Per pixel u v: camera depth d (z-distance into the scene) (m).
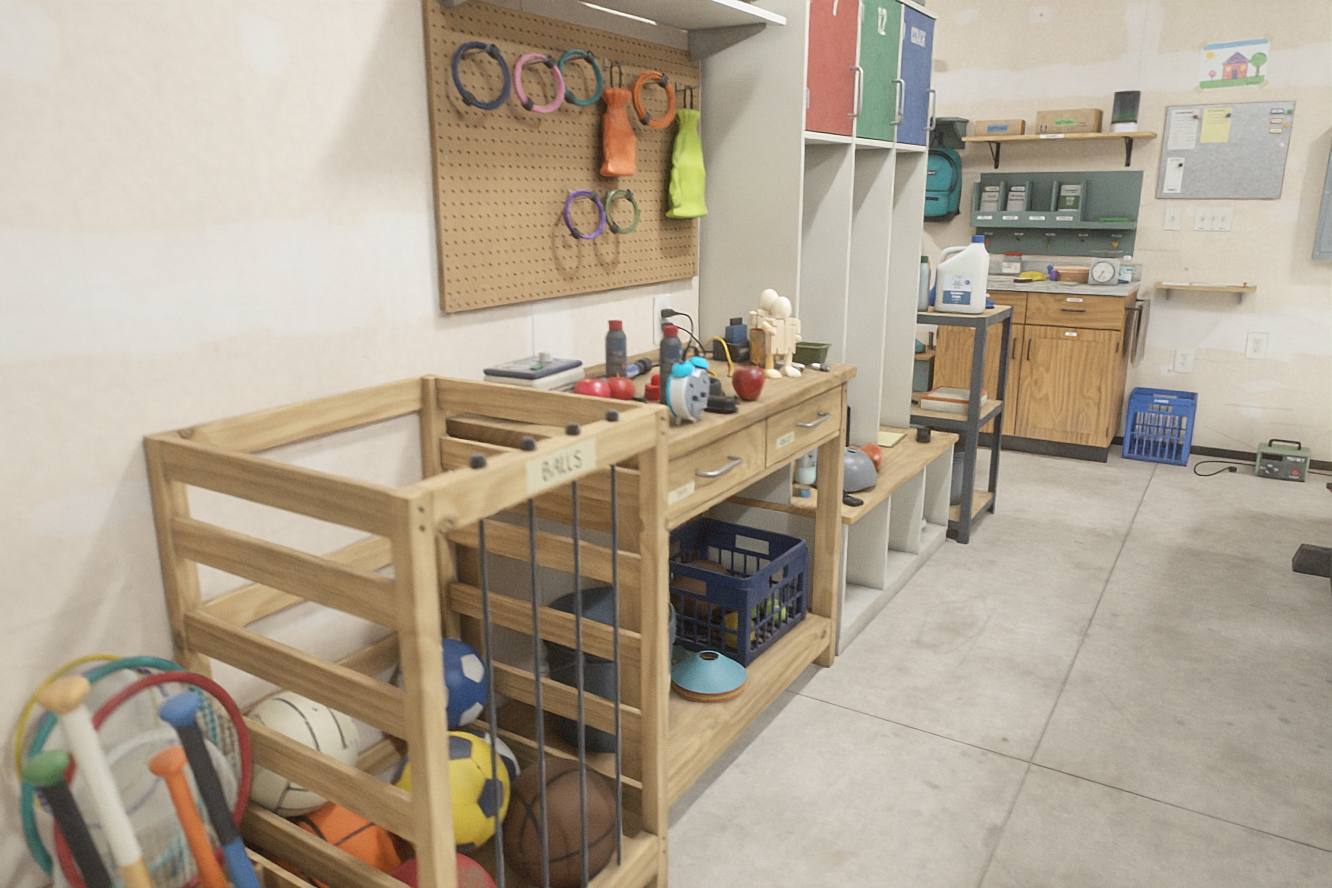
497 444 1.947
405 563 1.165
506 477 1.285
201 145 1.456
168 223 1.429
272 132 1.556
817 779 2.241
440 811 1.262
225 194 1.501
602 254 2.343
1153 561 3.554
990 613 3.121
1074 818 2.099
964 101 5.231
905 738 2.408
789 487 2.792
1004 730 2.442
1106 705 2.560
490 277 2.012
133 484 1.437
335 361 1.726
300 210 1.621
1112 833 2.049
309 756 1.386
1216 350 4.840
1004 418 4.980
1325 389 4.627
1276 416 4.762
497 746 1.874
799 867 1.949
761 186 2.632
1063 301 4.700
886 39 2.968
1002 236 5.265
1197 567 3.496
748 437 2.097
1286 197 4.544
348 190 1.699
